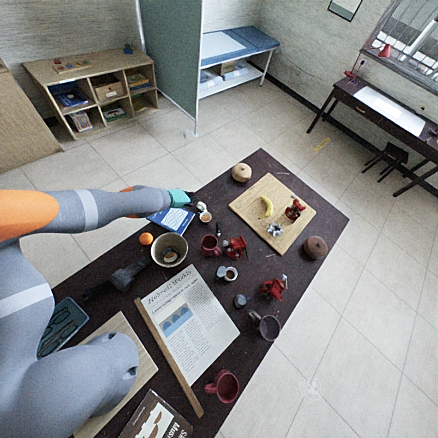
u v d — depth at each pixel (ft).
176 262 3.221
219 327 2.918
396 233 7.997
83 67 5.882
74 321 2.528
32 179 5.927
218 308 3.043
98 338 2.424
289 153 9.125
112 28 6.466
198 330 2.844
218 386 2.587
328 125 11.112
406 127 7.567
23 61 5.526
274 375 4.754
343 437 4.446
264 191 4.395
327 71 10.013
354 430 4.550
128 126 7.841
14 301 1.354
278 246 3.769
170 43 6.465
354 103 8.188
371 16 7.995
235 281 3.326
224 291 3.209
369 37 8.533
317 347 5.263
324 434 4.403
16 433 1.165
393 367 5.413
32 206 1.533
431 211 9.187
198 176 7.320
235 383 2.509
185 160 7.578
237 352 2.829
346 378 5.042
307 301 5.828
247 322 3.051
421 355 5.738
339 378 5.009
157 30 6.536
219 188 4.244
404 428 4.770
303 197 4.634
